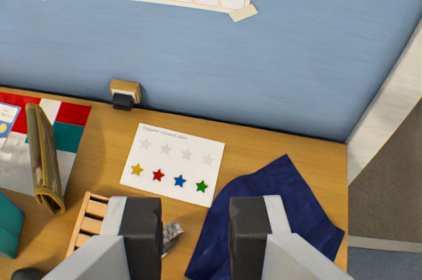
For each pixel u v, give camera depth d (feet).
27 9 1.558
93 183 1.829
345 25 1.384
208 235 1.741
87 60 1.837
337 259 1.716
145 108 2.143
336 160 1.962
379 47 1.440
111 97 2.099
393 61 1.488
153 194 1.823
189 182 1.858
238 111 2.020
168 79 1.876
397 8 1.251
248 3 1.378
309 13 1.371
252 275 0.318
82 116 2.000
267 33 1.503
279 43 1.539
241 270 0.314
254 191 1.800
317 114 1.921
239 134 2.002
